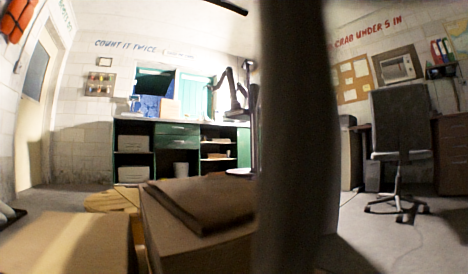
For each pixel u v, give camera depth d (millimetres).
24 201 707
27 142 1065
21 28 493
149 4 1770
